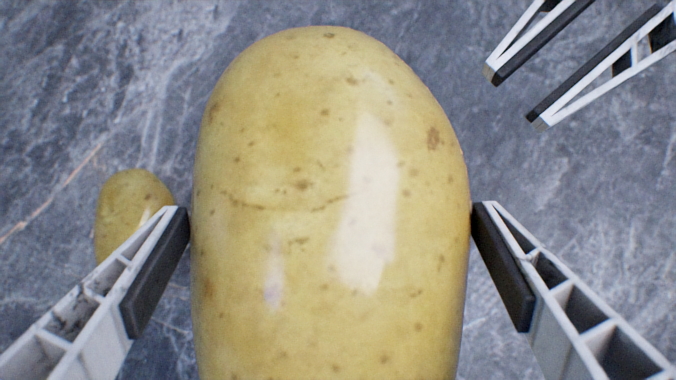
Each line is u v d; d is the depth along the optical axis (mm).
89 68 432
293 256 81
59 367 60
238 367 83
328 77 88
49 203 417
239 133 87
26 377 65
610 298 356
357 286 80
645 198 364
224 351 85
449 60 396
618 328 66
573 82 95
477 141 384
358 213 82
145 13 434
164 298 393
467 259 95
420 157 87
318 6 416
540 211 371
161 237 91
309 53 91
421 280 84
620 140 372
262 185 84
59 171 420
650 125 371
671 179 364
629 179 367
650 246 358
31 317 404
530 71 388
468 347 362
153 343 389
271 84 89
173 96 419
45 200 418
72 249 408
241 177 85
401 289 82
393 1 409
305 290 80
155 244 89
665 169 365
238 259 83
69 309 72
